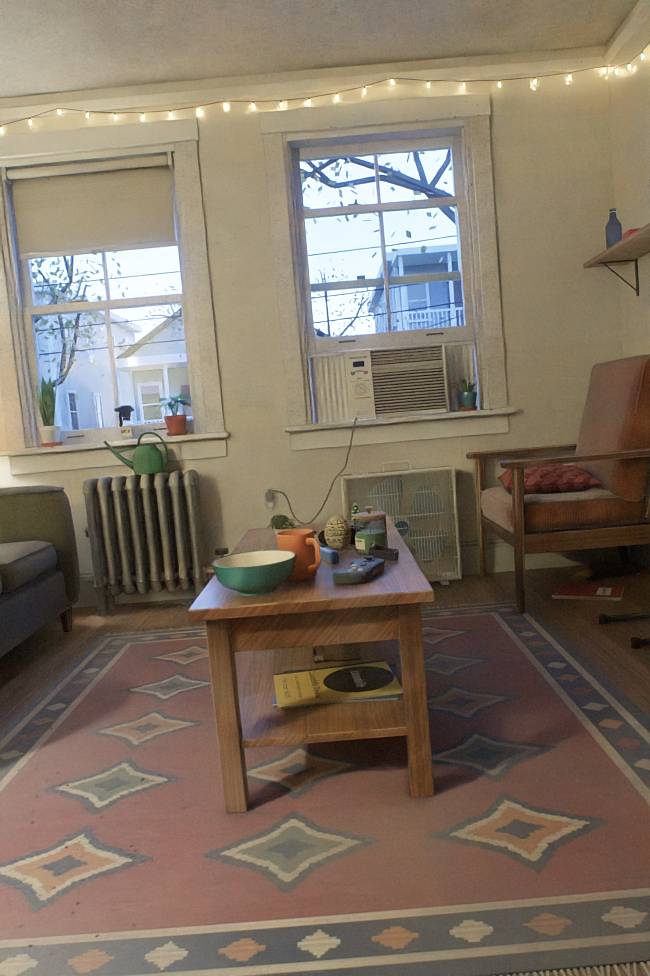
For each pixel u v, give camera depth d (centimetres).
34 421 326.7
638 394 257.4
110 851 130.3
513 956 97.0
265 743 139.9
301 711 151.5
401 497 317.8
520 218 315.5
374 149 321.6
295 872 119.7
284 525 188.6
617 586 280.6
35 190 317.0
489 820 130.1
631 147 293.7
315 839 128.9
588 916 103.3
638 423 257.0
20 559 243.8
